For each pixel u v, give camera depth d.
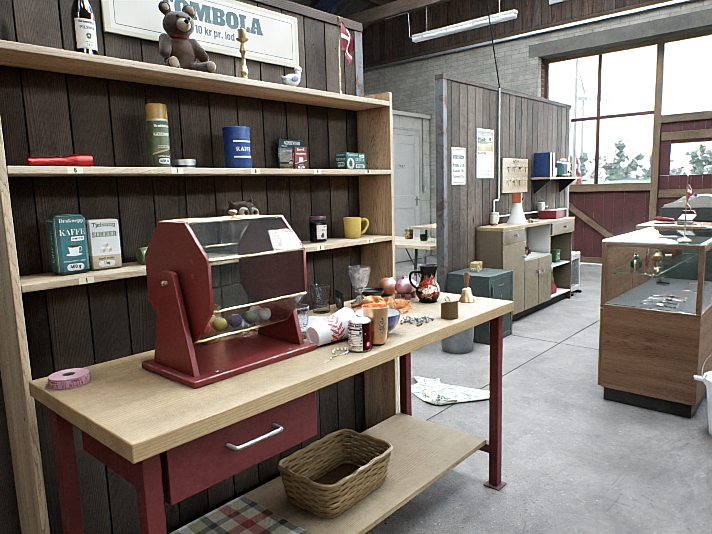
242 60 1.945
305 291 1.506
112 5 1.683
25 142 1.545
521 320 4.996
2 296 1.435
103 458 1.307
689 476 2.296
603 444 2.596
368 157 2.544
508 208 5.171
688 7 6.771
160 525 1.104
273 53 2.157
